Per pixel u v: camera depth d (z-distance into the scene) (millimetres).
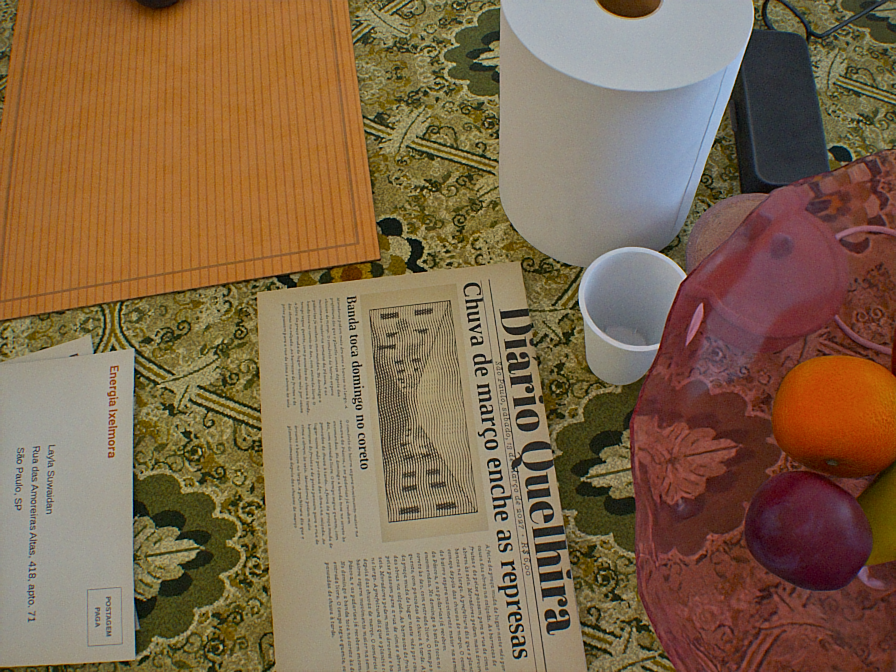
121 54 766
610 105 496
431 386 620
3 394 635
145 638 566
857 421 370
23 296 669
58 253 684
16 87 757
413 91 739
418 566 570
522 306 642
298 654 549
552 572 566
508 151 613
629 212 596
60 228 693
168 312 663
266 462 601
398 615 558
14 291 671
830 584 364
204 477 611
